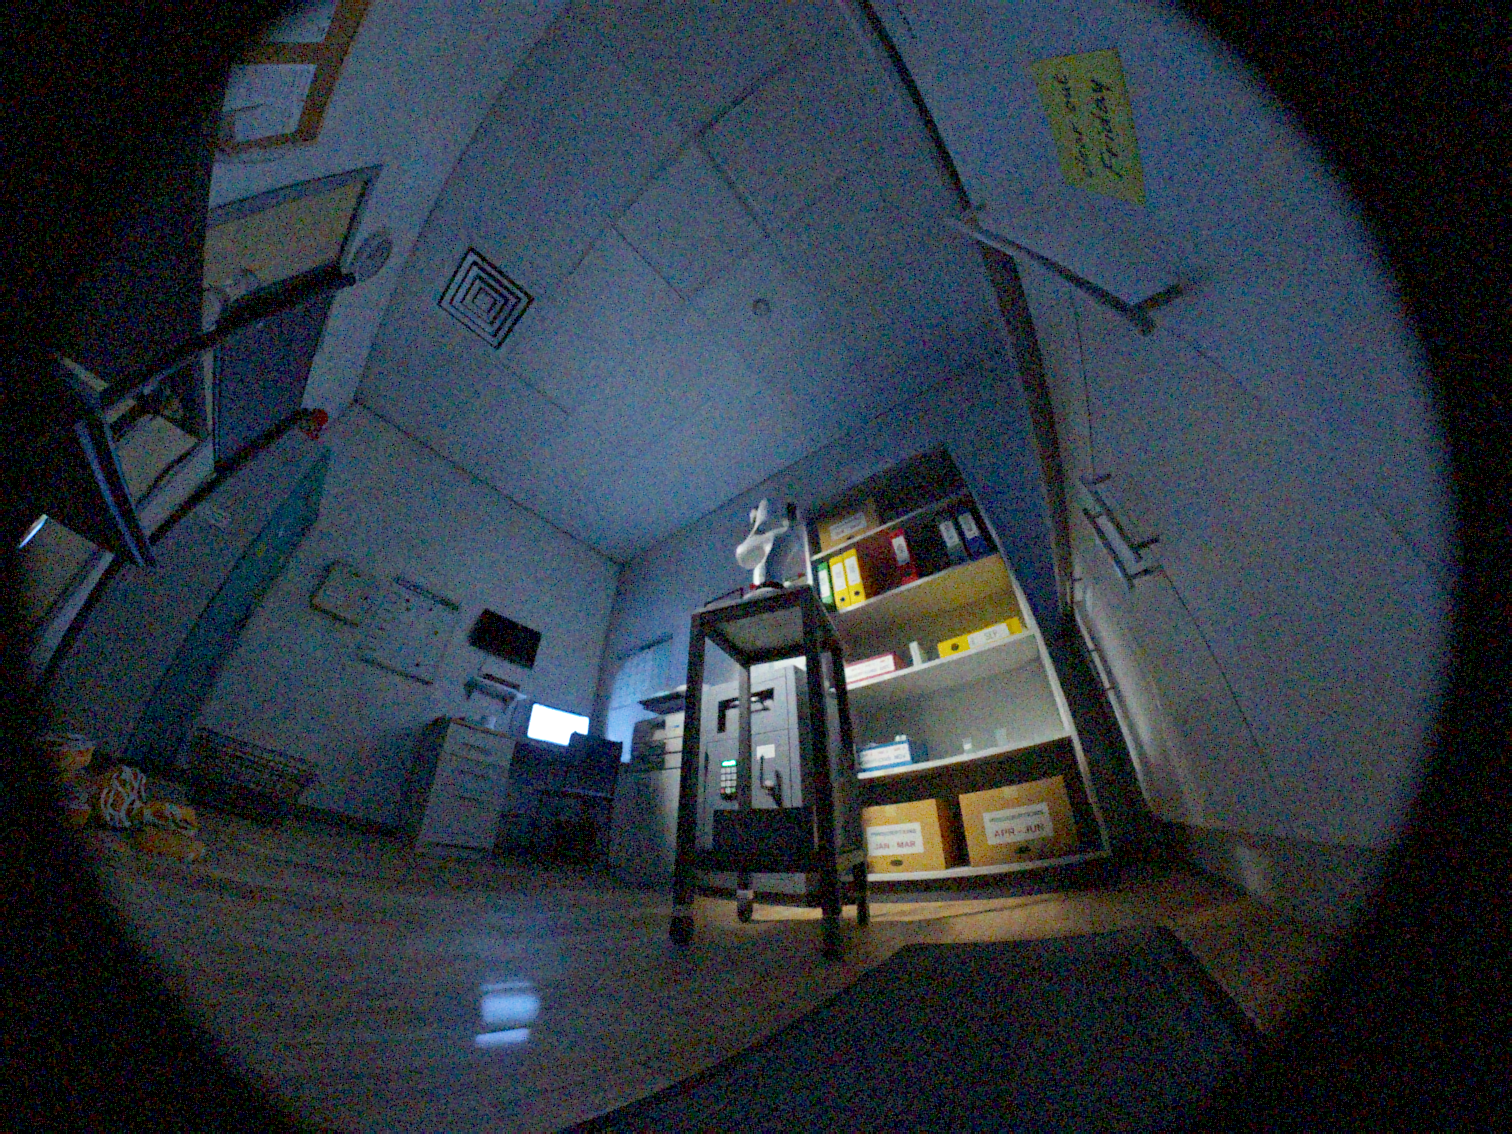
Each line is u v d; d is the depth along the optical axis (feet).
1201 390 0.751
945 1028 1.021
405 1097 0.524
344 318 5.385
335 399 7.250
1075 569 3.213
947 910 3.020
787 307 7.409
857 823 3.357
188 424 1.368
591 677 11.693
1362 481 0.310
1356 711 0.470
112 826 1.203
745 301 7.324
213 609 3.798
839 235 6.242
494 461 10.488
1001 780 4.429
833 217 5.990
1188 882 1.914
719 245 6.447
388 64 2.172
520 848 8.012
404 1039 0.760
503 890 3.639
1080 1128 0.416
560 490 11.474
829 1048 0.994
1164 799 2.220
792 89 4.351
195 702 4.090
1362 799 0.446
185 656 3.366
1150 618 1.756
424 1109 0.507
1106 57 0.333
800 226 6.148
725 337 7.949
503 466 10.652
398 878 3.026
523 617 10.672
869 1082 0.774
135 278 0.760
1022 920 2.249
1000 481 6.508
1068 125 0.523
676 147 5.088
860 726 6.084
